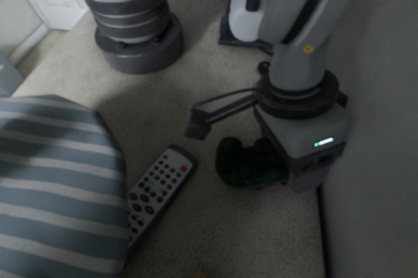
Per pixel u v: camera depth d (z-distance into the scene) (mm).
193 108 187
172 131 329
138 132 329
